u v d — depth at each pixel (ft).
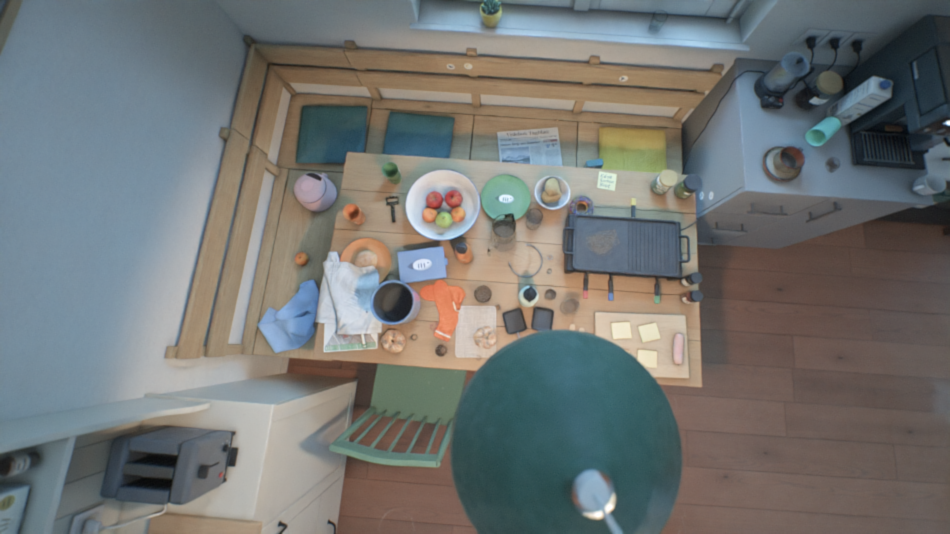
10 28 2.849
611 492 1.575
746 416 7.001
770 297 7.458
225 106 5.192
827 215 5.121
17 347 3.093
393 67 5.665
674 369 4.743
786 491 6.739
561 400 1.782
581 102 6.277
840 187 4.794
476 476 1.893
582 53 5.344
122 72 3.783
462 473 1.984
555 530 1.621
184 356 4.597
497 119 6.579
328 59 5.589
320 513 5.730
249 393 4.929
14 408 3.097
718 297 7.456
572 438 1.657
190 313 4.652
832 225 5.897
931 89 3.967
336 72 5.875
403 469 6.809
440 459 4.321
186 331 4.608
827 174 4.831
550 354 2.050
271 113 5.934
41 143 3.160
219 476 3.900
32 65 3.058
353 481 6.766
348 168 5.365
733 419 6.990
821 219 5.679
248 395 4.798
